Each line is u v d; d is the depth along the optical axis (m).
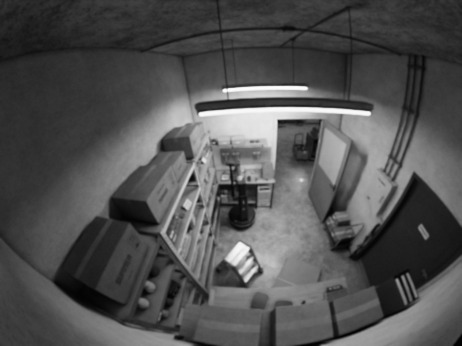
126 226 0.777
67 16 0.274
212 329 0.595
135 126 1.426
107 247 0.647
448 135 0.523
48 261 0.441
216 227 3.117
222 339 0.540
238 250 2.121
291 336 0.471
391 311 0.367
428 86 0.660
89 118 0.868
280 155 5.729
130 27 0.701
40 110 0.479
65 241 0.603
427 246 0.698
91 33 0.542
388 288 0.486
